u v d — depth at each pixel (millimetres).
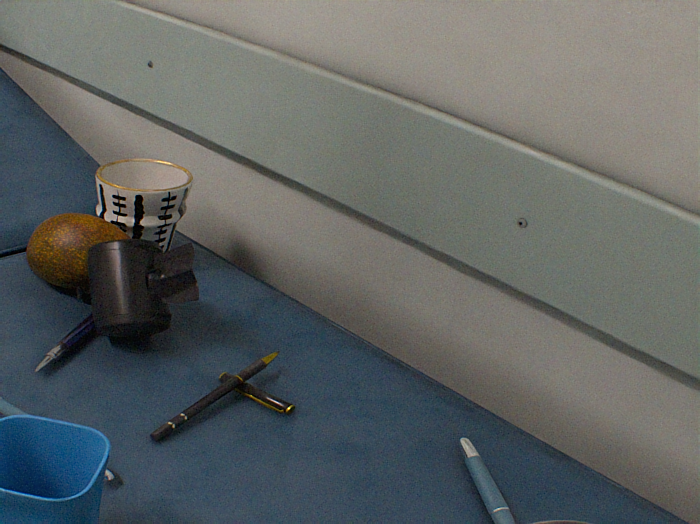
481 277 697
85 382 644
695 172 550
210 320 740
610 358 642
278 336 734
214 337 719
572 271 623
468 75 641
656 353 598
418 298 748
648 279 584
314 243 810
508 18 601
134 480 561
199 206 904
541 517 580
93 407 621
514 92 620
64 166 915
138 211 749
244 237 873
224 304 765
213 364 687
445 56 648
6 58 1081
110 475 548
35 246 715
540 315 671
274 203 827
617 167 587
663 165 564
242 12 771
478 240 669
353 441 628
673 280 571
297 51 744
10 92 990
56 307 724
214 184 877
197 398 647
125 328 660
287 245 835
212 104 817
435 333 749
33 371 646
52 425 464
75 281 719
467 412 678
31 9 979
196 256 832
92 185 905
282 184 812
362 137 710
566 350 666
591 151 596
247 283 804
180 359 686
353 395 677
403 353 782
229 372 681
